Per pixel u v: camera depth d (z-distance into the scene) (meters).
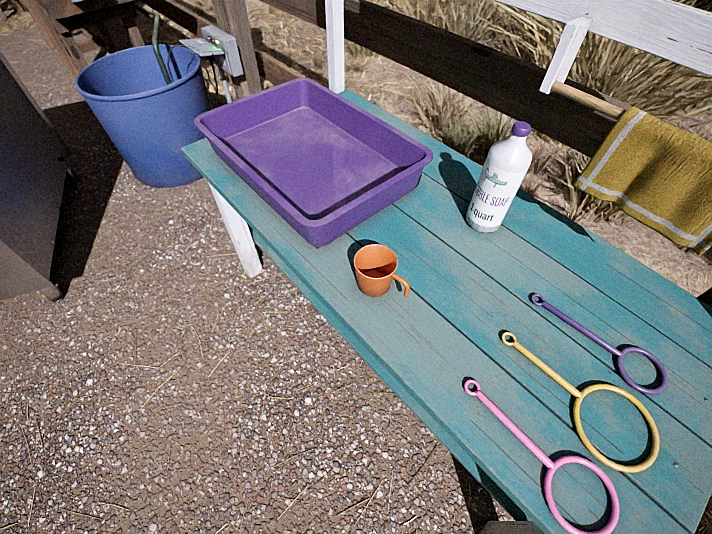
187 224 1.618
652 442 0.527
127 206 1.688
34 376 1.172
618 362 0.603
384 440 1.076
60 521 0.924
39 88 2.440
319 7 1.240
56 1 1.393
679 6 0.467
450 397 0.575
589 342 0.637
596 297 0.697
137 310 1.339
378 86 2.459
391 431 1.092
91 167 1.873
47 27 2.128
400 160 0.894
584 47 1.920
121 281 1.420
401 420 1.112
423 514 0.959
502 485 0.507
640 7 0.500
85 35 2.951
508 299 0.692
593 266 0.745
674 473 0.504
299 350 1.252
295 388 1.170
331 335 1.289
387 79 2.527
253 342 1.268
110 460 1.024
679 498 0.484
